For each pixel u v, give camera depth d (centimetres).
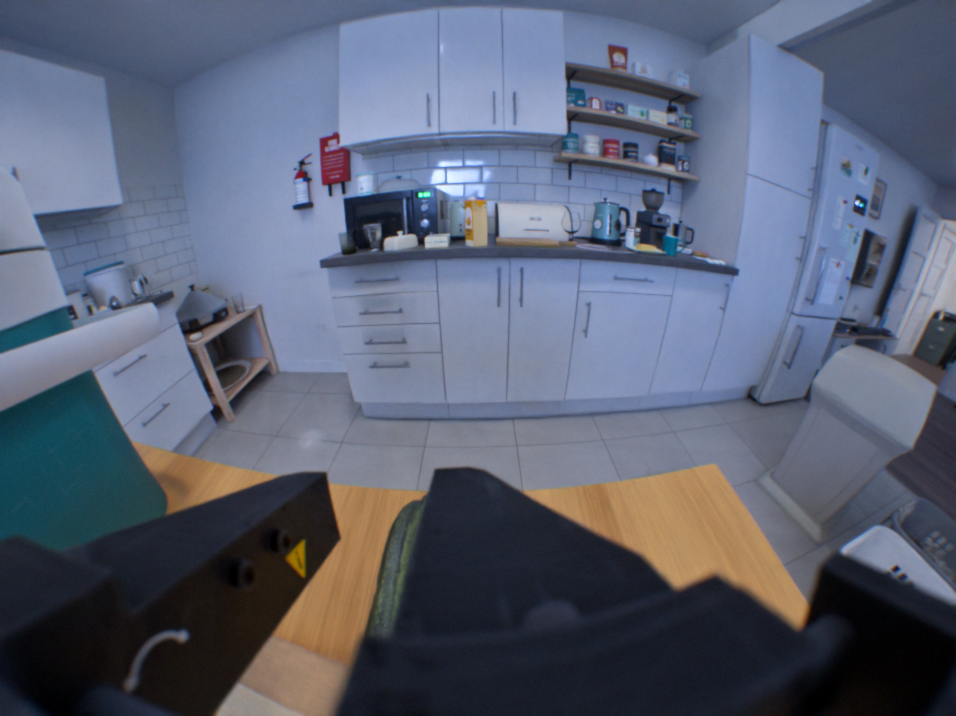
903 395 42.8
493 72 101.9
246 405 169.4
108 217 86.6
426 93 106.5
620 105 117.7
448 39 92.8
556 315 131.9
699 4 70.9
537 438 150.0
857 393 58.6
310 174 147.5
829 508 66.2
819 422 74.9
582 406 163.2
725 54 79.7
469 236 118.1
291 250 169.2
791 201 98.2
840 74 68.9
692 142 128.9
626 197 156.3
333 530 8.1
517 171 151.9
